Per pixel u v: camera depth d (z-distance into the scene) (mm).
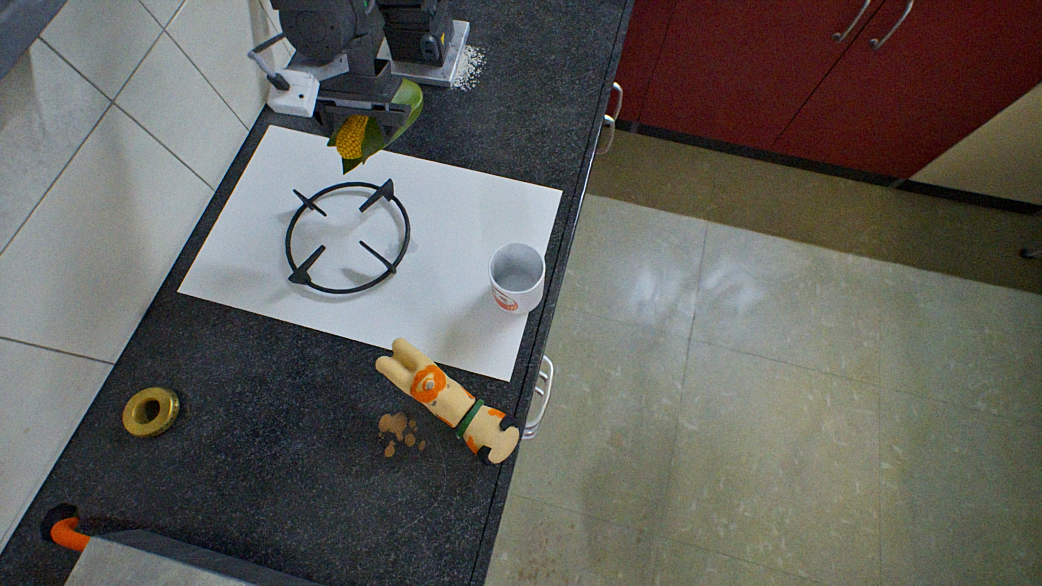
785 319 1581
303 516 607
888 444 1444
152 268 692
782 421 1467
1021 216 1717
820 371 1521
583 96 843
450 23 837
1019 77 1263
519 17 909
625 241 1679
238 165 791
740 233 1691
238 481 621
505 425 573
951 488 1403
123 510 609
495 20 907
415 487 620
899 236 1689
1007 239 1685
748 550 1343
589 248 1669
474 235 744
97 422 647
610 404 1483
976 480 1412
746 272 1639
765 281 1628
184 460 630
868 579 1321
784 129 1608
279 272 721
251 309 700
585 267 1644
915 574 1327
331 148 800
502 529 1360
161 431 630
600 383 1506
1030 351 1546
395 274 720
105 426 645
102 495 616
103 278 625
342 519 606
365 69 518
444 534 601
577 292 1612
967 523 1372
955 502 1390
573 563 1330
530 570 1324
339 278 718
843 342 1554
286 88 420
